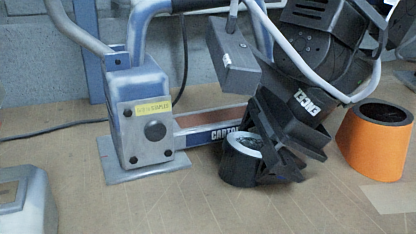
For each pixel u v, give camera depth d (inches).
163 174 17.09
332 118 22.12
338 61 12.41
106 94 16.75
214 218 14.50
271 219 14.45
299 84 14.68
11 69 22.76
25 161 18.04
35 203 11.00
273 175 14.68
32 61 22.93
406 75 27.46
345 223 14.25
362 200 15.45
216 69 12.96
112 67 15.38
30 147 19.19
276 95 14.67
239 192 15.93
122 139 15.80
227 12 25.50
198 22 25.17
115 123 15.63
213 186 16.30
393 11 12.42
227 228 14.02
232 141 16.14
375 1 13.43
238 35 13.93
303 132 14.43
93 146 19.29
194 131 18.17
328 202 15.34
